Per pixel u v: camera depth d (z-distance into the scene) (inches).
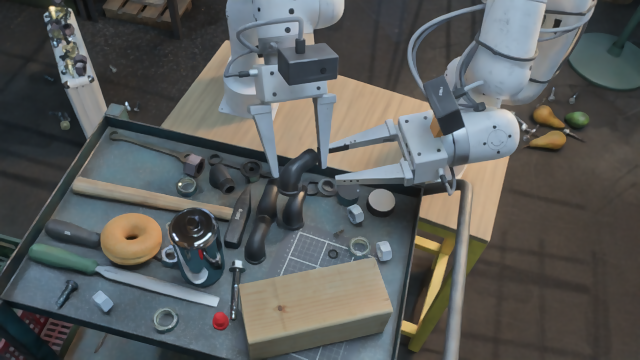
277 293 30.00
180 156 39.34
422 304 68.79
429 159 30.30
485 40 30.13
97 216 36.34
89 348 42.97
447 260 72.66
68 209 36.53
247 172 38.18
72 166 37.27
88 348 42.97
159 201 36.35
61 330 63.88
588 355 66.12
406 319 67.52
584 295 70.77
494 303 69.42
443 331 66.88
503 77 29.69
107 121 40.48
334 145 32.40
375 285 30.61
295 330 28.89
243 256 35.20
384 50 96.57
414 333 60.99
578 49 97.77
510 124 30.87
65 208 36.56
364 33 98.98
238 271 33.82
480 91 31.68
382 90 51.69
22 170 77.36
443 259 66.67
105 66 90.40
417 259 72.50
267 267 34.84
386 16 102.19
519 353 65.79
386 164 46.50
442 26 101.37
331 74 26.77
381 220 37.38
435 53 96.84
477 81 29.76
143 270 34.25
